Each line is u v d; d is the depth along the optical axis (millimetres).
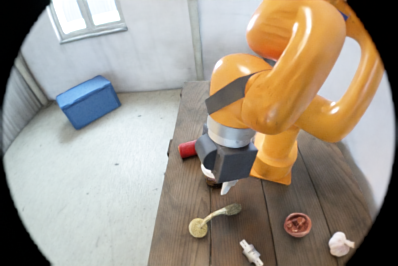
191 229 403
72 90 1867
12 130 1822
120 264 907
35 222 1091
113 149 1574
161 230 439
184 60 1963
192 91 916
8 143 1753
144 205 1166
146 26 1710
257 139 534
